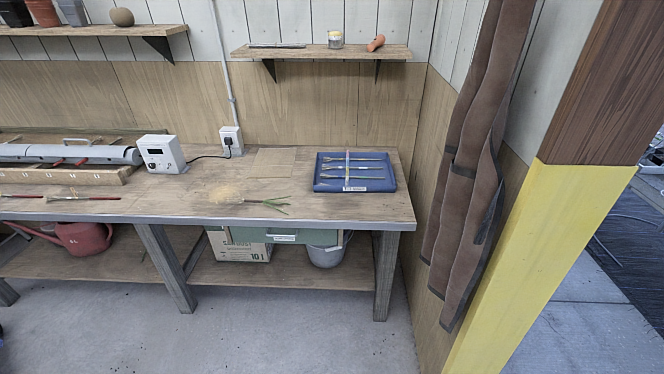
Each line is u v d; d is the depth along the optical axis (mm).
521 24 530
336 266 1628
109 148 1342
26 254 1712
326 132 1590
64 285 1792
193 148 1605
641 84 451
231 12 1286
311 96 1481
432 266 923
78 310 1654
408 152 1637
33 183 1323
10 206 1192
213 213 1149
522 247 654
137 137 1590
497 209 618
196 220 1137
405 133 1573
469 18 899
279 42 1346
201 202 1207
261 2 1259
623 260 1930
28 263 1656
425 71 1389
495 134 600
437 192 914
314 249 1515
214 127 1603
